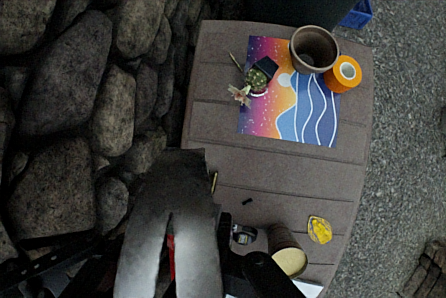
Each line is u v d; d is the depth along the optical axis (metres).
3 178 0.140
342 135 0.414
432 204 0.826
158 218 0.054
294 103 0.426
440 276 0.579
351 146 0.412
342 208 0.424
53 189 0.195
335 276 0.961
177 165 0.073
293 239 0.351
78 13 0.176
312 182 0.432
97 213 0.345
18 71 0.128
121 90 0.319
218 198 0.466
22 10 0.098
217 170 0.462
